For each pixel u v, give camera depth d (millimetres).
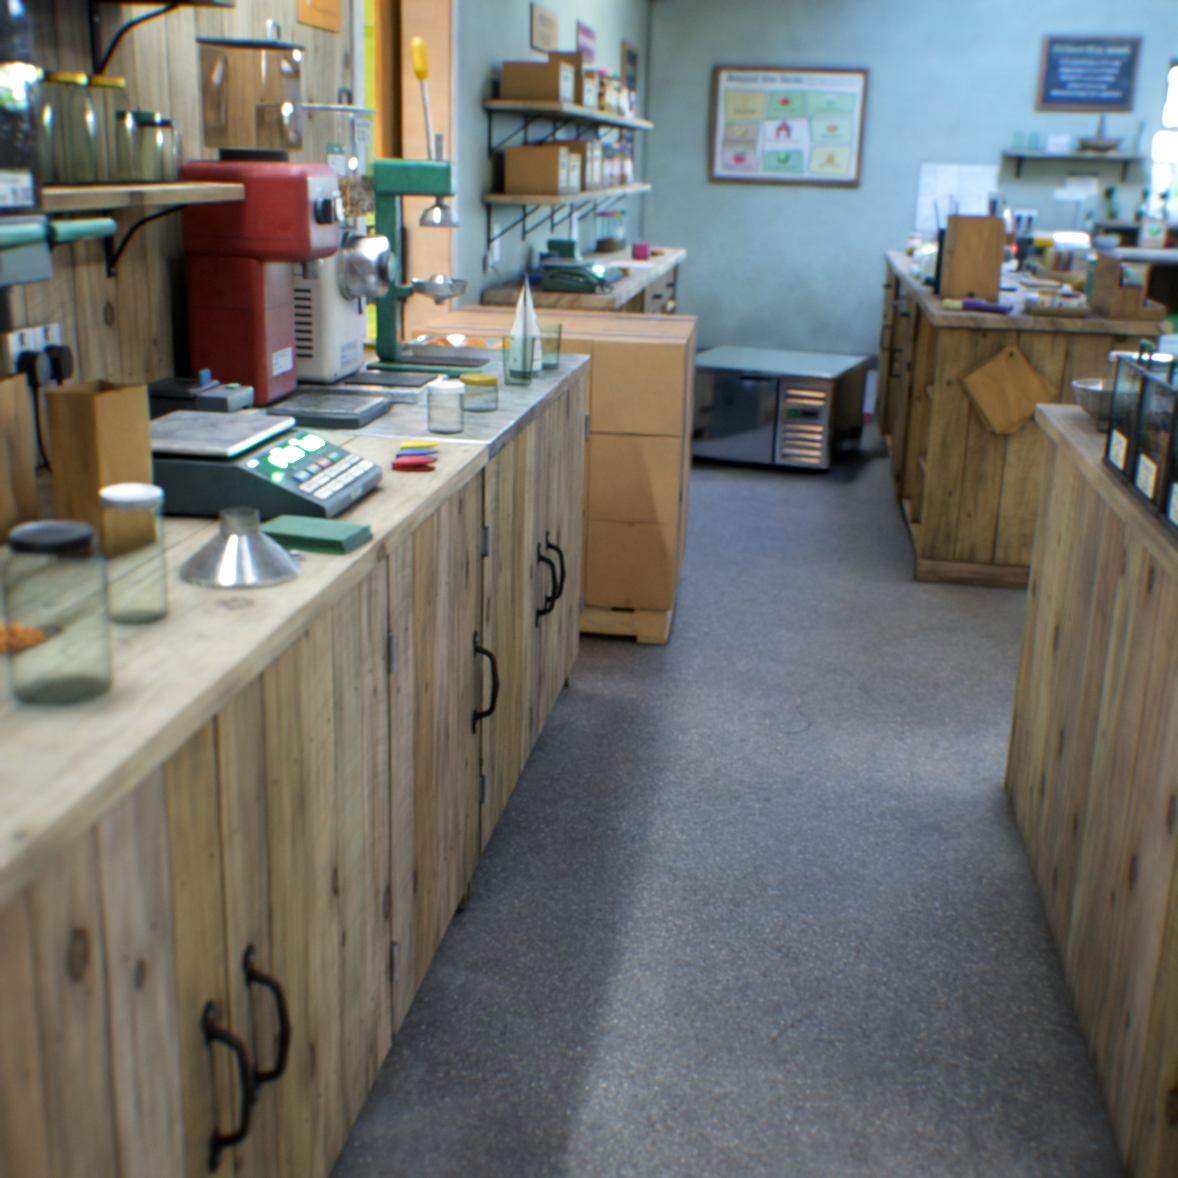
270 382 2672
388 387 2948
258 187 2533
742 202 10101
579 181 5824
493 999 2491
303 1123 1782
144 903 1277
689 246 10235
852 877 2957
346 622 1811
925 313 5204
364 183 2951
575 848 3042
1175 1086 1903
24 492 1853
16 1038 1073
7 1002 1056
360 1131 2147
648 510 4208
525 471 2961
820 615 4663
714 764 3487
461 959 2611
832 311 10220
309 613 1640
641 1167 2090
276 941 1633
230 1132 1533
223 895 1471
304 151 3308
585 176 6017
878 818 3228
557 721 3720
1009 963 2658
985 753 3606
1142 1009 2072
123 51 2418
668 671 4109
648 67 9942
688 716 3782
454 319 4450
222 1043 1490
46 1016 1117
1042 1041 2424
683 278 10303
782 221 10098
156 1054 1327
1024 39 9563
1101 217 9799
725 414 6838
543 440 3148
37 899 1090
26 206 1649
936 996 2544
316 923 1778
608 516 4228
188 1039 1400
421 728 2236
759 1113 2217
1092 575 2612
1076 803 2610
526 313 3227
